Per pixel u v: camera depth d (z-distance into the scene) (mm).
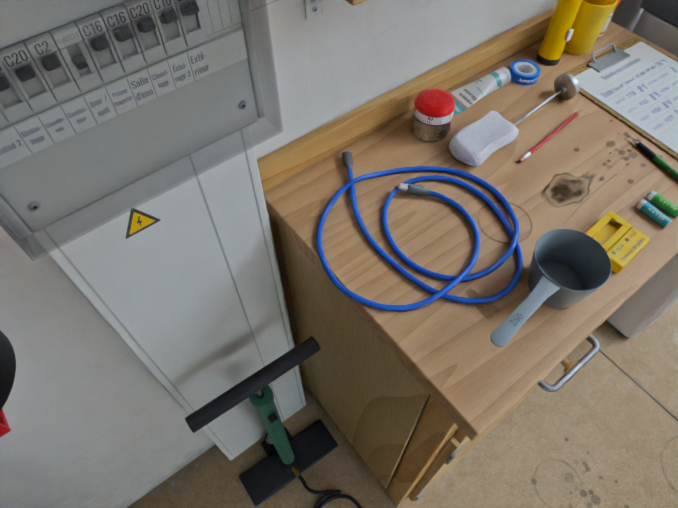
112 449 995
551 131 789
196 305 724
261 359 993
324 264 642
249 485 1270
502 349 581
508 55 889
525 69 871
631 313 1416
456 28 774
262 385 799
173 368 803
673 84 850
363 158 757
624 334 1482
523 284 631
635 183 726
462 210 688
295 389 1246
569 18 810
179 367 813
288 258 797
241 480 1278
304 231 680
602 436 1342
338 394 1046
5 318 599
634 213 694
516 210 698
